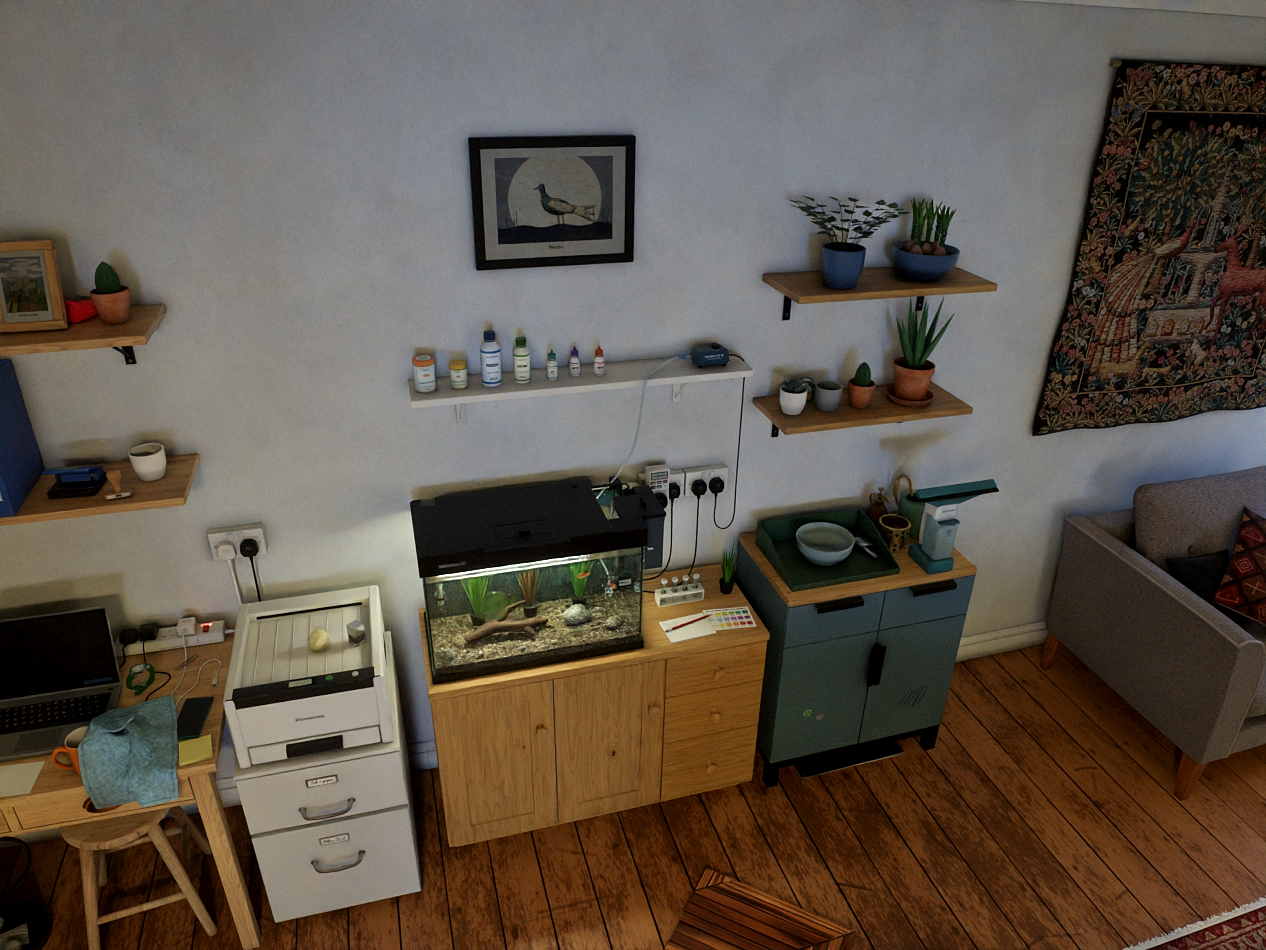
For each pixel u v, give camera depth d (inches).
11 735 84.84
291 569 102.71
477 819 106.23
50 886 102.69
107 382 87.66
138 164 80.12
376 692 89.00
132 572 97.15
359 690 88.31
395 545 105.32
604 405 105.27
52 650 89.39
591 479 109.24
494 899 103.52
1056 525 137.71
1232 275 124.36
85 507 82.62
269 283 88.16
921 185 104.66
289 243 87.06
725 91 93.03
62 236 80.81
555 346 100.16
